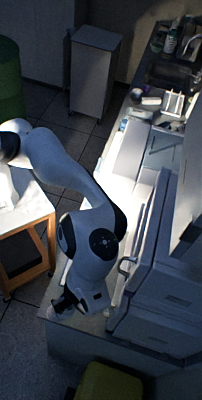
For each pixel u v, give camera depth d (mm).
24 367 1739
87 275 581
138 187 1095
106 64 2759
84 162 2911
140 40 3400
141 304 840
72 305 806
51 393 1680
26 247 1883
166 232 712
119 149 1182
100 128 3297
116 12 3251
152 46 2631
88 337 1129
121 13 3245
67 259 1246
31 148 766
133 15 3227
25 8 2976
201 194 419
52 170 730
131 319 852
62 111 3402
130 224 1307
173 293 710
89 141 3128
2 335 1829
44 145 751
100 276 582
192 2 3009
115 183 1115
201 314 754
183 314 792
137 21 3260
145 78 2347
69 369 1761
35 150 753
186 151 640
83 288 620
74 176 746
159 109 2093
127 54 3564
